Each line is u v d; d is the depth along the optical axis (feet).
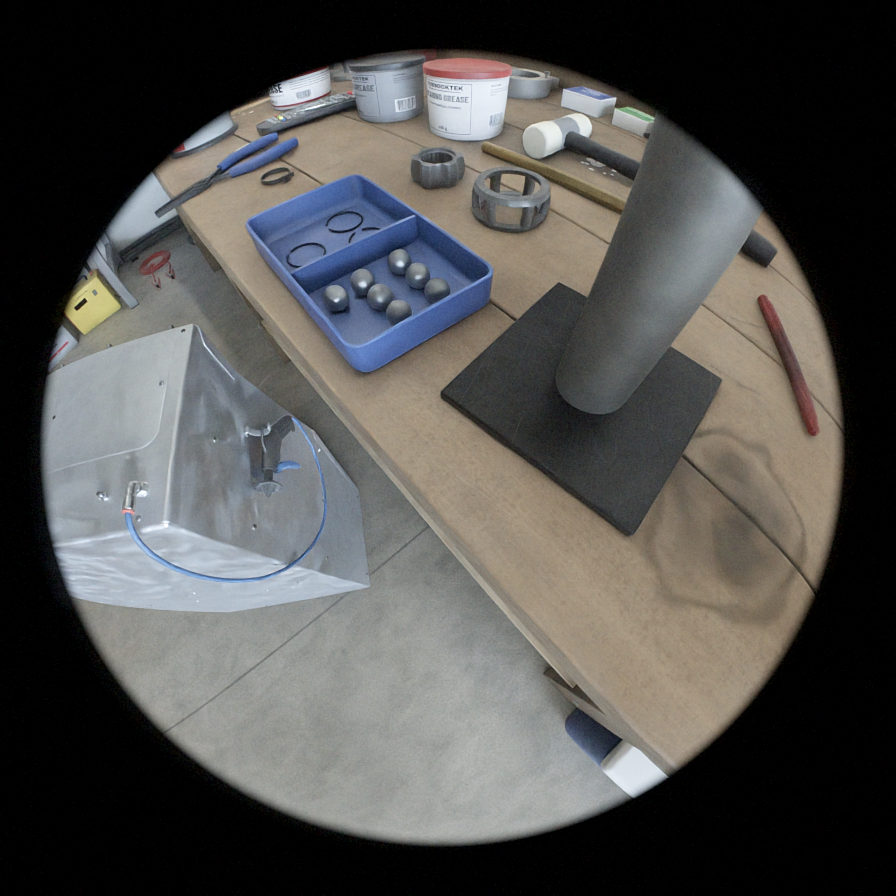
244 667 3.004
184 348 1.123
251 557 1.342
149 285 5.419
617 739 2.007
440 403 0.737
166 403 1.026
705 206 0.309
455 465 0.676
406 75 1.218
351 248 0.849
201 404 1.146
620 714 0.491
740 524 0.609
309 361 0.795
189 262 5.620
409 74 1.220
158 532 0.884
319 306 0.852
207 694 2.883
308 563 1.864
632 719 0.483
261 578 1.384
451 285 0.874
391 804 2.512
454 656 3.053
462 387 0.723
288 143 1.259
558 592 0.573
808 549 0.579
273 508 1.577
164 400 1.031
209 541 1.053
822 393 0.741
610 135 1.352
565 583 0.579
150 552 0.870
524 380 0.727
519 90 1.517
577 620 0.553
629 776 1.775
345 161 1.227
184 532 0.938
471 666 3.013
